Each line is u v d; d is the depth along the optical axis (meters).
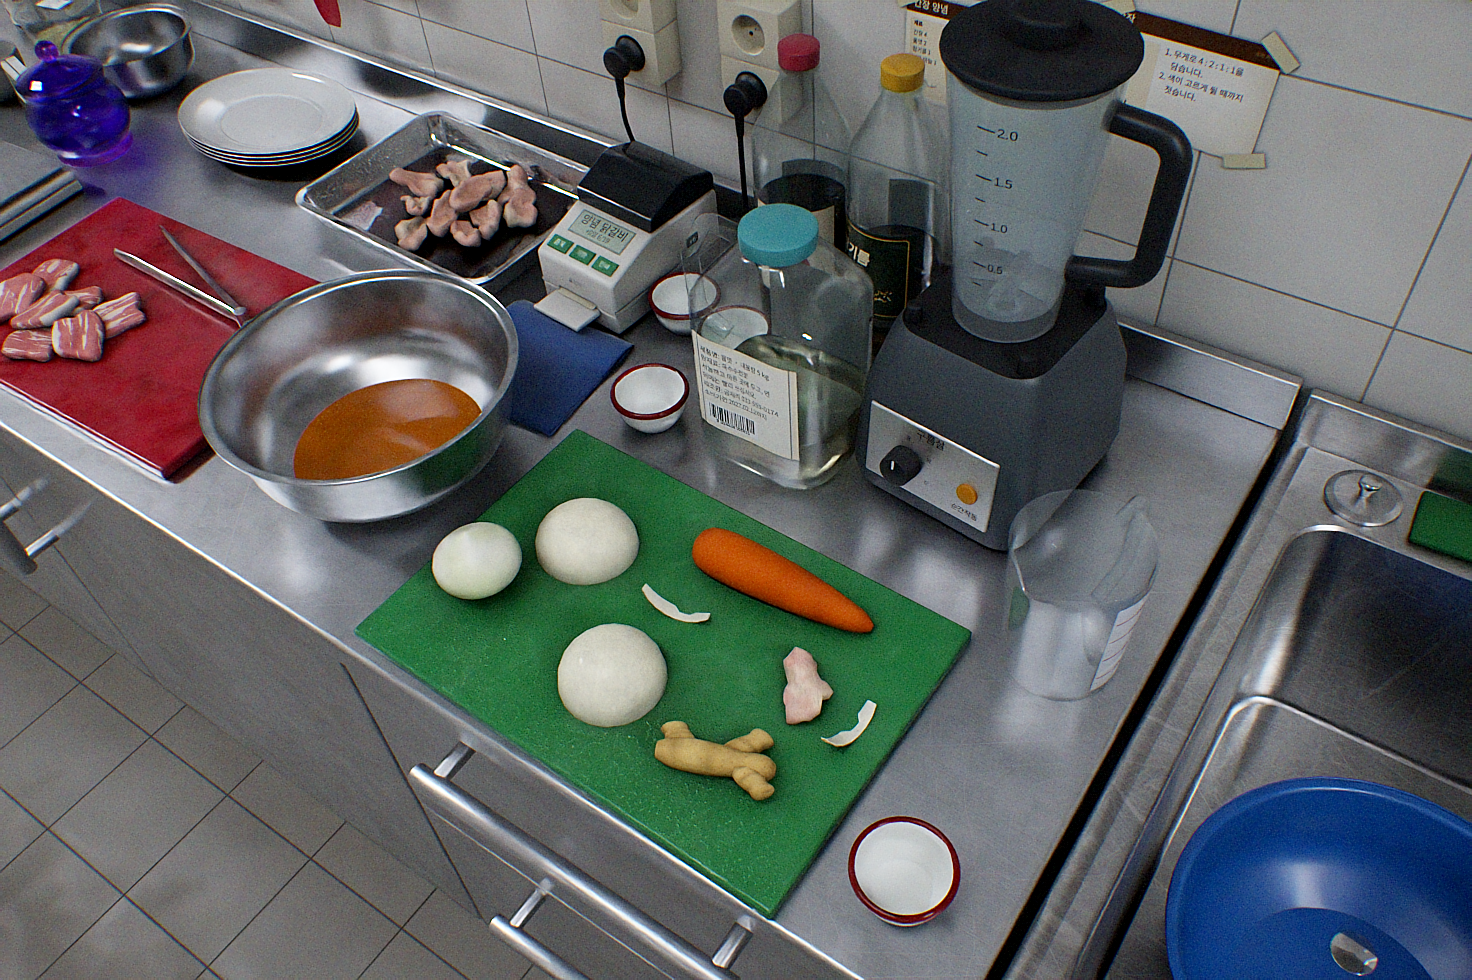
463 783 1.186
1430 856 1.083
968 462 1.017
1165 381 1.206
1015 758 0.947
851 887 0.884
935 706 0.982
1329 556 1.117
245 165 1.550
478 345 1.239
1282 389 1.133
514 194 1.464
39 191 1.522
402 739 1.214
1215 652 1.010
